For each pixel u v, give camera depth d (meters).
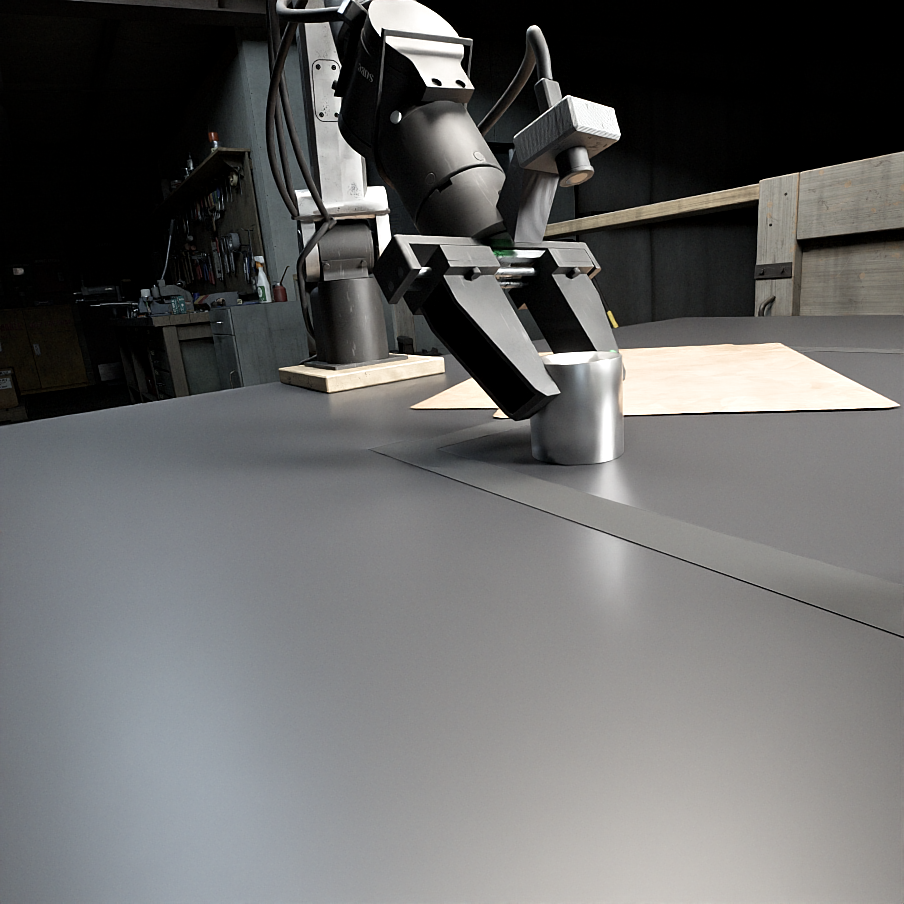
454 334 0.311
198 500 0.305
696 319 1.056
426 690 0.145
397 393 0.571
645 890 0.094
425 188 0.331
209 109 4.505
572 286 0.350
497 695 0.141
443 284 0.299
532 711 0.135
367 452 0.368
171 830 0.112
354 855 0.104
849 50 6.921
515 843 0.103
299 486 0.313
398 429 0.422
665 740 0.123
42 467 0.405
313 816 0.112
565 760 0.120
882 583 0.172
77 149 8.117
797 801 0.106
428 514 0.258
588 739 0.125
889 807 0.104
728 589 0.177
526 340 0.302
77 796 0.122
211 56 6.047
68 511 0.306
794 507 0.231
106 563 0.237
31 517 0.302
